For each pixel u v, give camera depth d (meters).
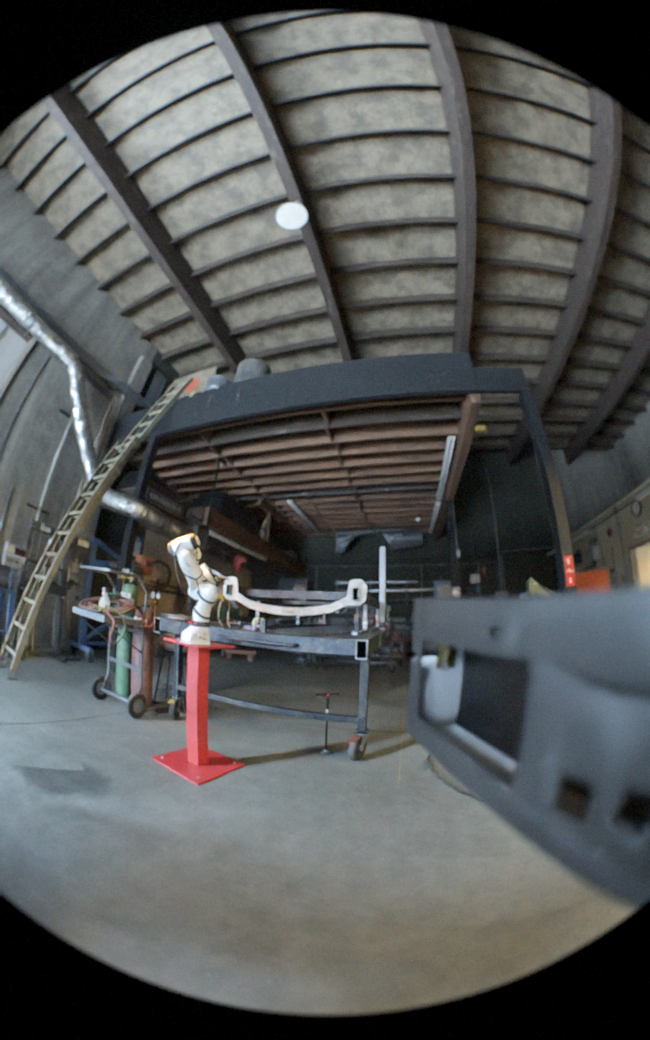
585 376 5.669
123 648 2.361
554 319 4.466
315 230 3.395
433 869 0.580
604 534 5.343
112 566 4.225
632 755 0.151
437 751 0.625
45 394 3.338
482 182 2.322
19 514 3.021
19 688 1.478
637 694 0.275
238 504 6.316
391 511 7.956
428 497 6.997
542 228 2.649
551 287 3.791
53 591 2.969
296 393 3.840
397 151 2.127
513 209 2.604
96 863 0.334
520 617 0.458
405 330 5.508
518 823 0.265
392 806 1.133
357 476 5.843
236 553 7.751
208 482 6.672
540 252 3.191
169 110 1.060
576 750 0.241
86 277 3.495
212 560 8.230
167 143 1.653
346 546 9.162
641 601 0.220
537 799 0.260
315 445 5.293
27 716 1.142
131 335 5.068
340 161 2.382
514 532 8.673
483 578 8.494
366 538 9.840
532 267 3.420
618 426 7.091
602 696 0.238
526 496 8.920
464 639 0.639
